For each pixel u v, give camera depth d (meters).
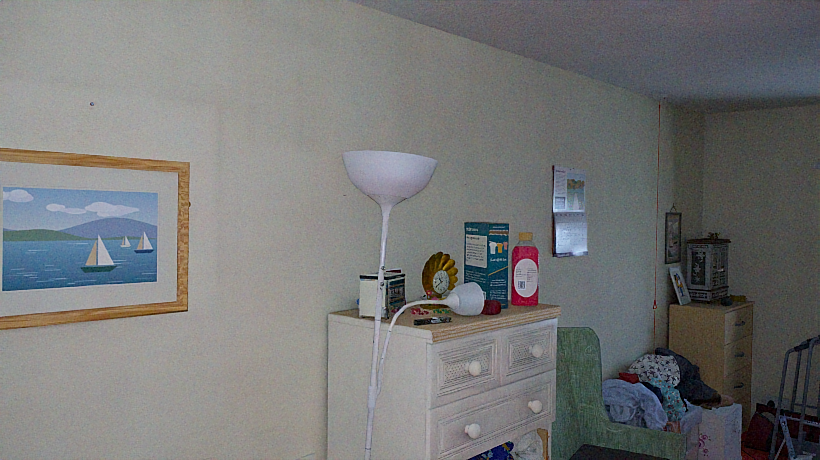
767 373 4.913
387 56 2.610
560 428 3.121
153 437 1.942
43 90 1.702
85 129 1.780
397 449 2.174
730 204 5.070
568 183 3.661
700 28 2.774
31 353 1.697
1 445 1.652
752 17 2.610
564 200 3.633
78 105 1.766
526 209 3.366
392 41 2.629
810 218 4.716
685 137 4.908
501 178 3.199
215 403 2.089
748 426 4.961
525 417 2.491
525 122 3.339
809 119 4.713
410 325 2.150
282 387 2.278
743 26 2.737
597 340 3.319
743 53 3.201
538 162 3.438
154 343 1.937
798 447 4.242
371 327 2.238
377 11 2.564
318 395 2.396
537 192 3.438
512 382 2.426
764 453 4.507
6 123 1.642
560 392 3.196
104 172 1.812
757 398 4.960
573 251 3.695
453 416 2.169
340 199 2.450
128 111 1.864
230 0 2.093
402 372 2.155
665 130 4.633
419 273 2.781
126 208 1.859
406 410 2.145
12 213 1.650
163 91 1.938
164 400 1.964
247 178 2.155
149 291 1.914
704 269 4.778
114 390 1.855
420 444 2.107
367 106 2.538
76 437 1.783
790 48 3.095
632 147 4.252
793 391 4.654
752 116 4.960
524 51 3.208
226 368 2.115
